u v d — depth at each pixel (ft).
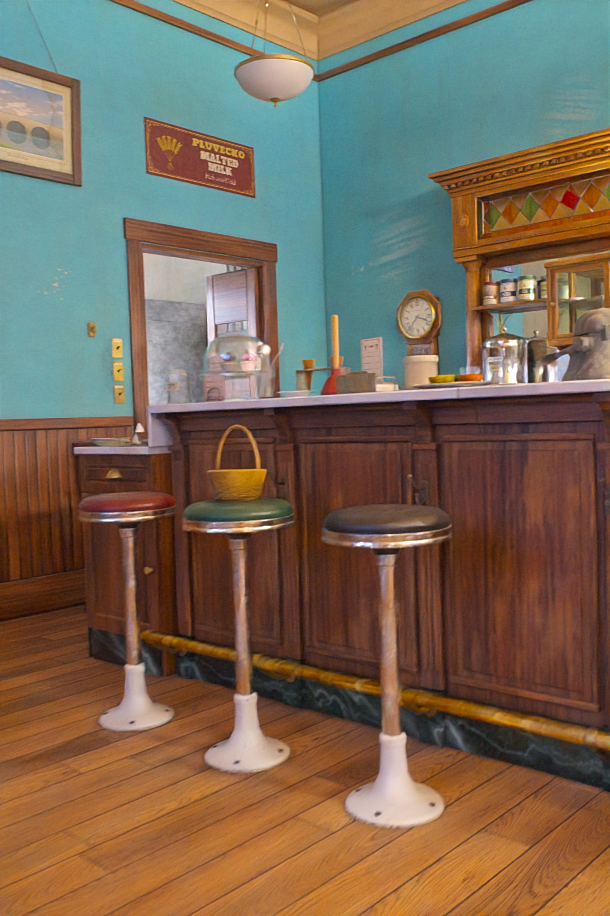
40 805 7.670
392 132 19.697
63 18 15.946
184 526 8.362
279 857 6.614
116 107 16.807
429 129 19.034
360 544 6.855
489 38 17.941
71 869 6.541
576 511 7.664
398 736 7.334
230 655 9.918
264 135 19.759
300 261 20.660
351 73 20.386
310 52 20.759
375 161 20.061
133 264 17.037
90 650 12.521
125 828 7.177
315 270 21.053
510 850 6.601
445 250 18.931
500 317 17.961
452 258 18.824
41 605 15.604
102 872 6.482
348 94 20.479
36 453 15.575
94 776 8.265
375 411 9.077
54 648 13.110
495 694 8.359
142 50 17.253
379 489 9.119
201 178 18.372
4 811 7.574
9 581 15.202
